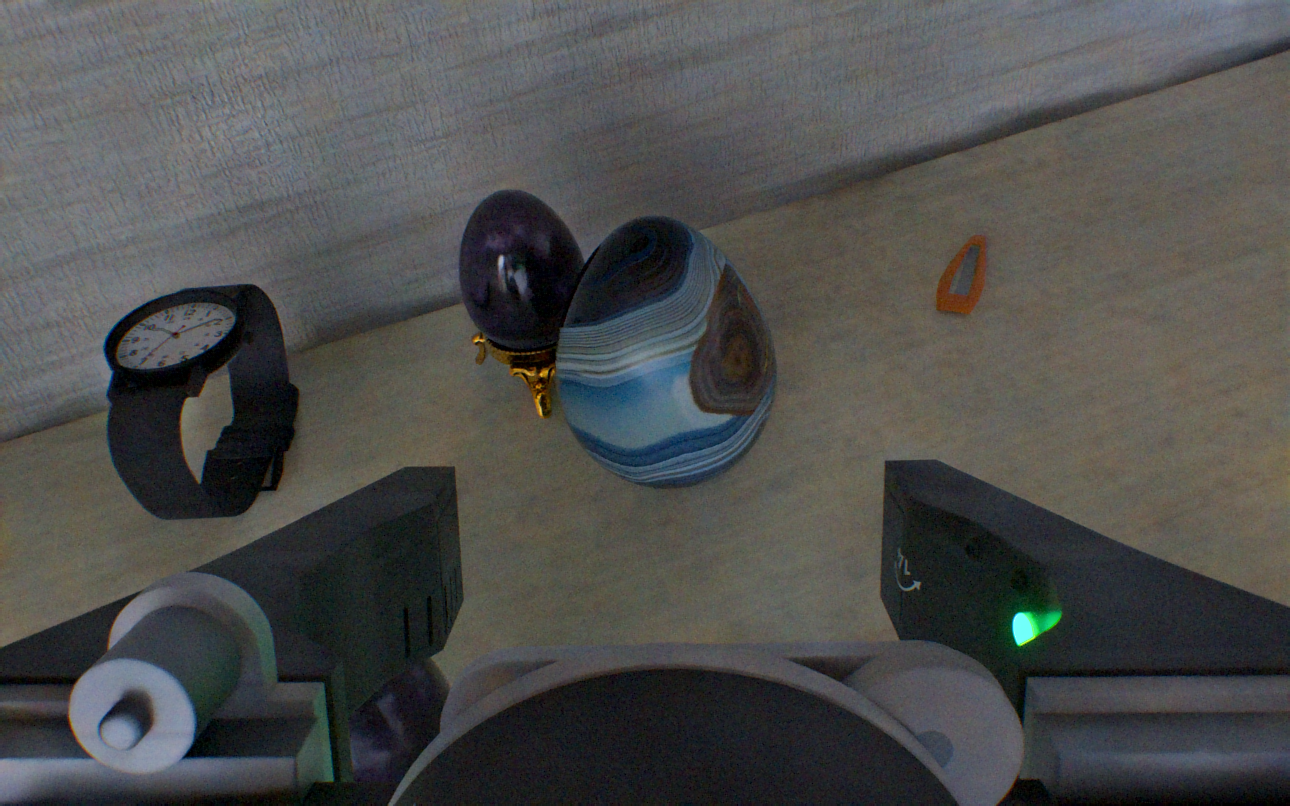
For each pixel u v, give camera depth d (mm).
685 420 283
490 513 328
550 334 344
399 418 365
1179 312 358
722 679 90
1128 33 459
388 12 355
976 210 415
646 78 398
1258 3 473
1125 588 142
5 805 116
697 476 300
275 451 352
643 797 74
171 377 302
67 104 338
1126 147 435
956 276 386
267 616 140
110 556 334
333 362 393
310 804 115
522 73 381
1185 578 145
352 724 210
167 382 303
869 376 353
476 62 374
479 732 91
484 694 103
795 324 377
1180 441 316
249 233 382
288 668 127
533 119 392
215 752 115
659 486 305
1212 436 316
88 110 341
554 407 360
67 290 372
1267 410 321
